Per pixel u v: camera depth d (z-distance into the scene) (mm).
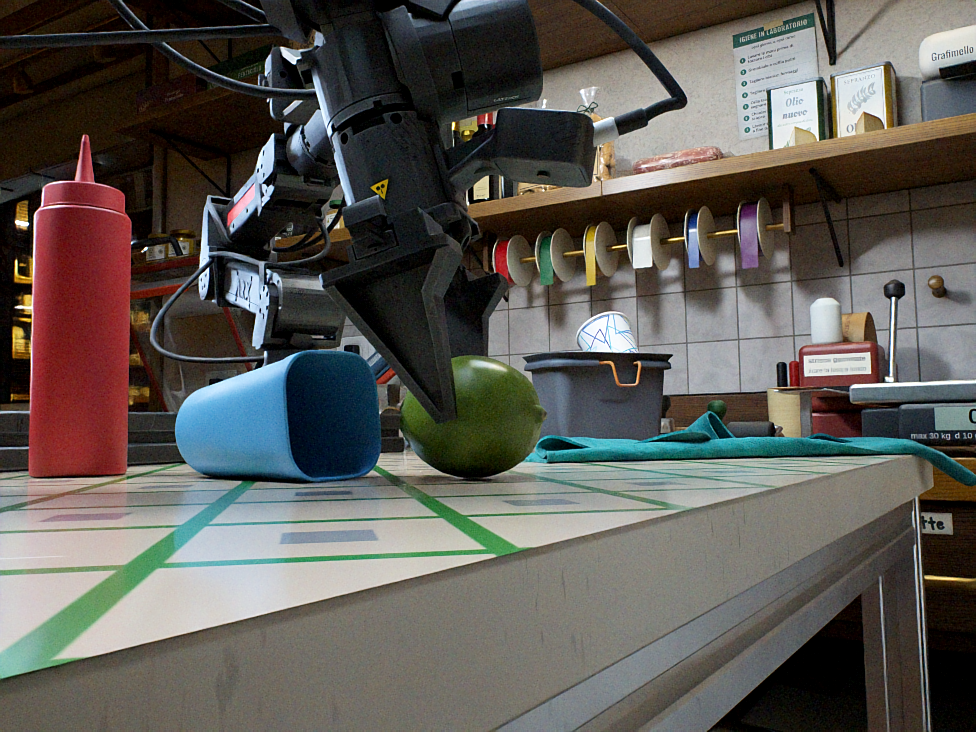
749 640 336
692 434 609
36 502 310
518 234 1762
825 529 393
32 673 91
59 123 3301
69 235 489
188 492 350
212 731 108
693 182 1402
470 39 423
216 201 1053
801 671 1179
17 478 480
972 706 1016
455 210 409
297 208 906
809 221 1537
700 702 276
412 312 393
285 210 901
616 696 226
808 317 1527
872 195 1483
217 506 283
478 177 441
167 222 2537
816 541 377
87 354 487
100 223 497
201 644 107
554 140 401
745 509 295
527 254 1720
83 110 3219
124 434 506
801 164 1312
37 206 2823
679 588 241
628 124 415
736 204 1546
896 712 707
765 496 316
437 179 421
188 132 2218
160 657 102
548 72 1864
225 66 2061
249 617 114
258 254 1081
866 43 1516
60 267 487
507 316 1866
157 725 101
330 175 818
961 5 1438
